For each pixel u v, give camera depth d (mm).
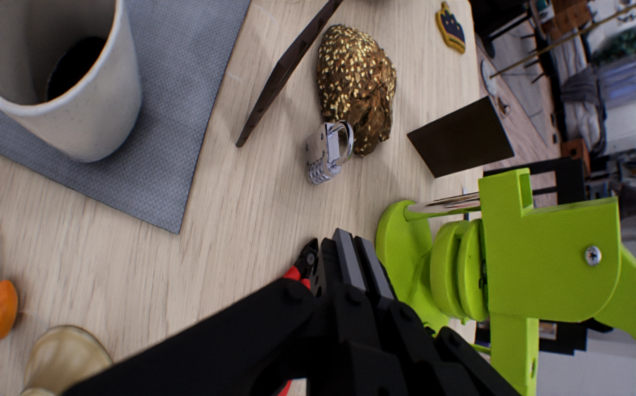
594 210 114
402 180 316
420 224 299
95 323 152
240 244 216
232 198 217
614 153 3627
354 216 275
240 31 233
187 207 198
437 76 382
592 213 115
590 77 2945
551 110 3484
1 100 67
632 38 2870
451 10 443
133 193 173
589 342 1290
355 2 311
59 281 141
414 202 297
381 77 260
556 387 1073
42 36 107
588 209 117
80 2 115
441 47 401
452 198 230
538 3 1712
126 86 126
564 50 3381
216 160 213
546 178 2831
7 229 123
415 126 339
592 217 115
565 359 1072
